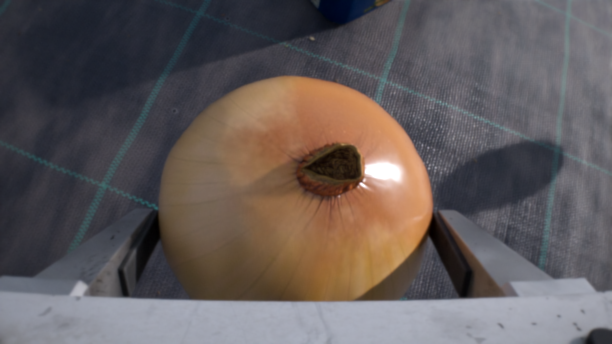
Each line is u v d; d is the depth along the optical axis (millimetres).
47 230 268
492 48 362
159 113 304
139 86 309
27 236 265
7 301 67
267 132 119
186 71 318
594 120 353
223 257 113
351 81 332
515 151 331
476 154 325
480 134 332
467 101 340
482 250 112
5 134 285
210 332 63
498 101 345
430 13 366
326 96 130
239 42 332
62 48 312
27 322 63
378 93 332
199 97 312
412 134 324
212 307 68
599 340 59
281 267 111
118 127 297
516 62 361
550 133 342
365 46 345
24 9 319
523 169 327
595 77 369
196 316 66
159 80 313
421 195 129
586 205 325
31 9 319
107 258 104
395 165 124
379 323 66
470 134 330
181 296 267
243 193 113
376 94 331
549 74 362
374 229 116
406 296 284
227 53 327
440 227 131
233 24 336
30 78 301
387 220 119
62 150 286
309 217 111
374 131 127
